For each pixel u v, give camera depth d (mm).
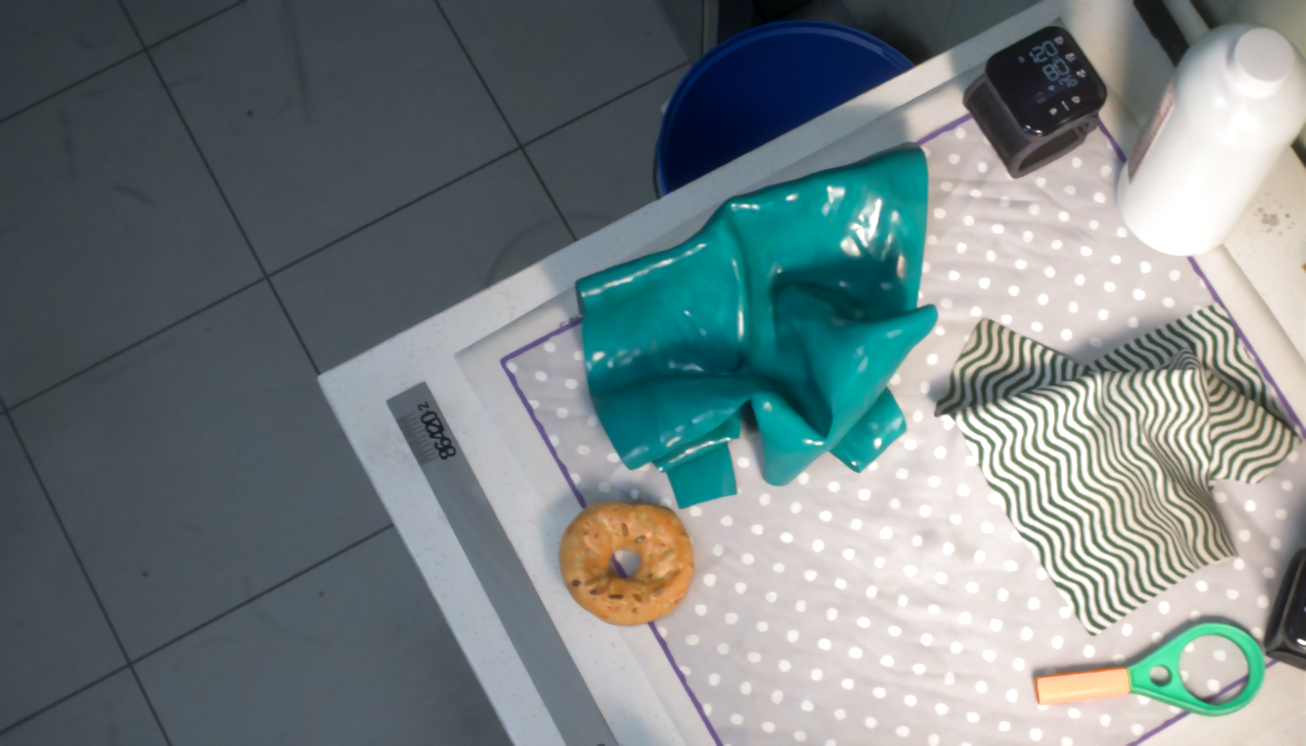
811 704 1605
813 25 2373
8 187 2591
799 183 1655
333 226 2577
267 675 2423
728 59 2381
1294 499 1650
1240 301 1697
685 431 1609
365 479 2489
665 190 2309
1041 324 1690
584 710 1604
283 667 2426
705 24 2491
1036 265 1704
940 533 1642
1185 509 1600
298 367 2527
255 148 2606
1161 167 1614
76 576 2455
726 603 1626
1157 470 1607
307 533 2470
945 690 1608
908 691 1608
